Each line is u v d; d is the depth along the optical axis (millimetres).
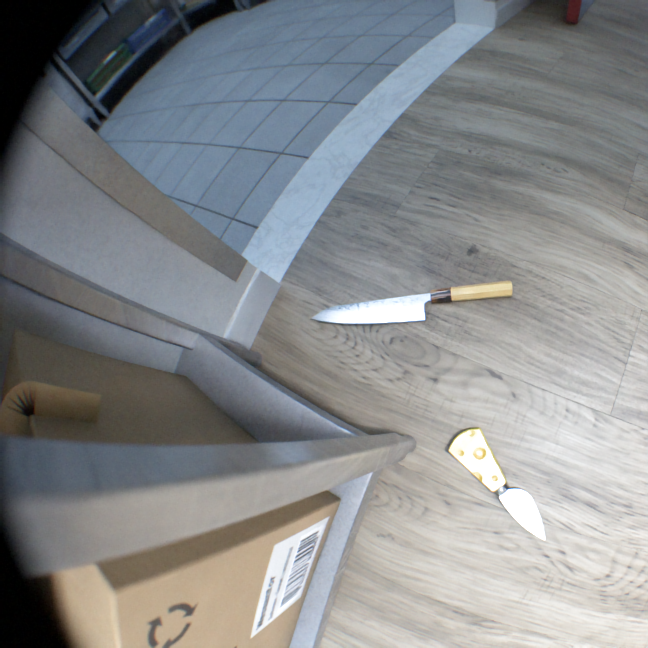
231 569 127
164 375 258
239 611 135
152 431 161
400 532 427
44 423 58
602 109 654
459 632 389
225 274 378
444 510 440
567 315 519
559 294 527
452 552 424
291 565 210
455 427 470
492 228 551
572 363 501
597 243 554
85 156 101
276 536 177
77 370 119
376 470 305
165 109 698
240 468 110
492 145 602
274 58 730
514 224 555
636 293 535
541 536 424
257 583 158
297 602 237
